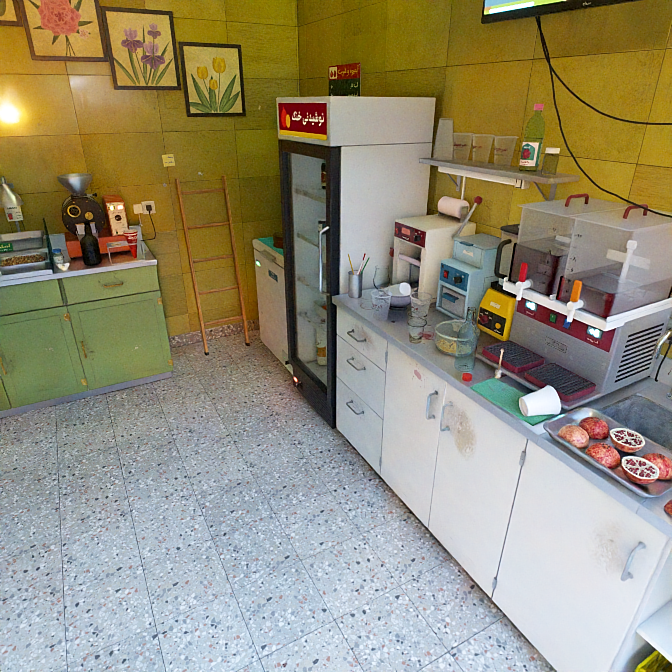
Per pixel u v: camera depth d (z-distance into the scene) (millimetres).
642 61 1480
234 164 3490
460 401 1687
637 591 1214
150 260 2942
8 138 2801
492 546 1698
